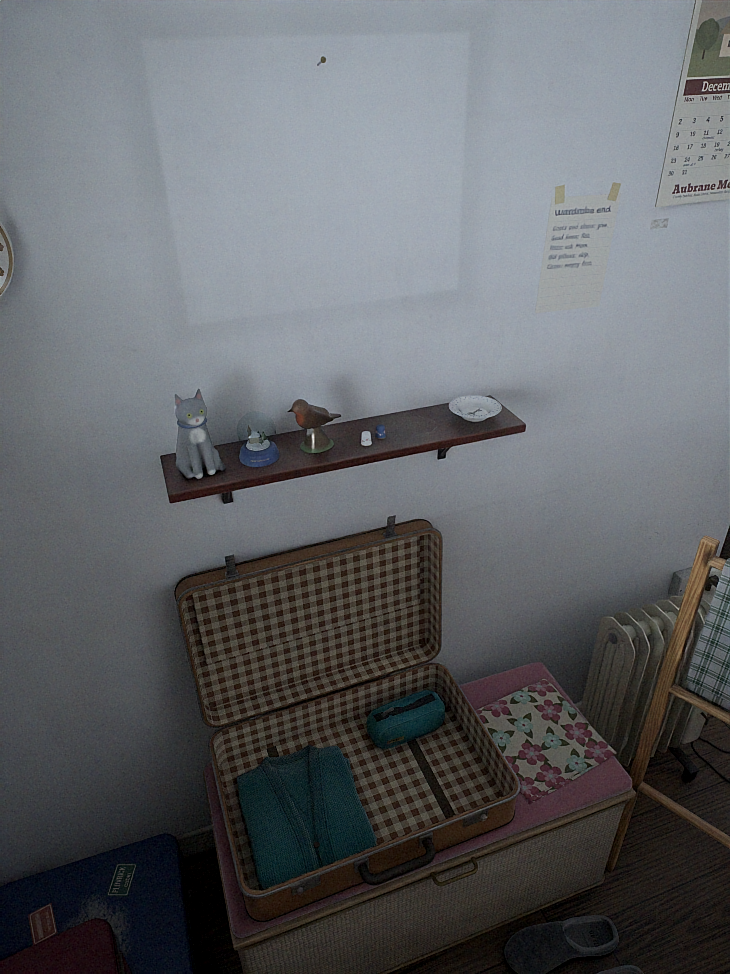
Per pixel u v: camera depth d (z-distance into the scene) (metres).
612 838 1.582
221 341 1.146
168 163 0.986
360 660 1.613
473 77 1.067
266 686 1.544
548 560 1.711
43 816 1.571
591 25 1.087
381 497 1.430
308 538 1.420
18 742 1.435
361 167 1.079
